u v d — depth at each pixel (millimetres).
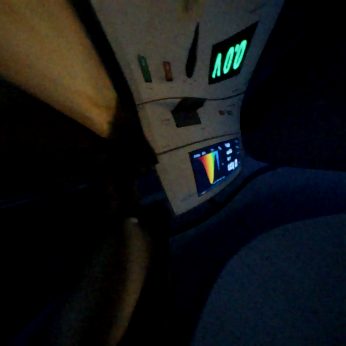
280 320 683
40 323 1179
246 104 472
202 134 235
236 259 800
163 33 156
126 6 142
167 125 203
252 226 1194
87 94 57
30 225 469
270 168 2093
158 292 54
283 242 886
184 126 211
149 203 3205
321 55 321
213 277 936
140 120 182
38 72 51
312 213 1353
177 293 942
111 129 92
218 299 713
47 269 557
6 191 415
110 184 62
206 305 711
